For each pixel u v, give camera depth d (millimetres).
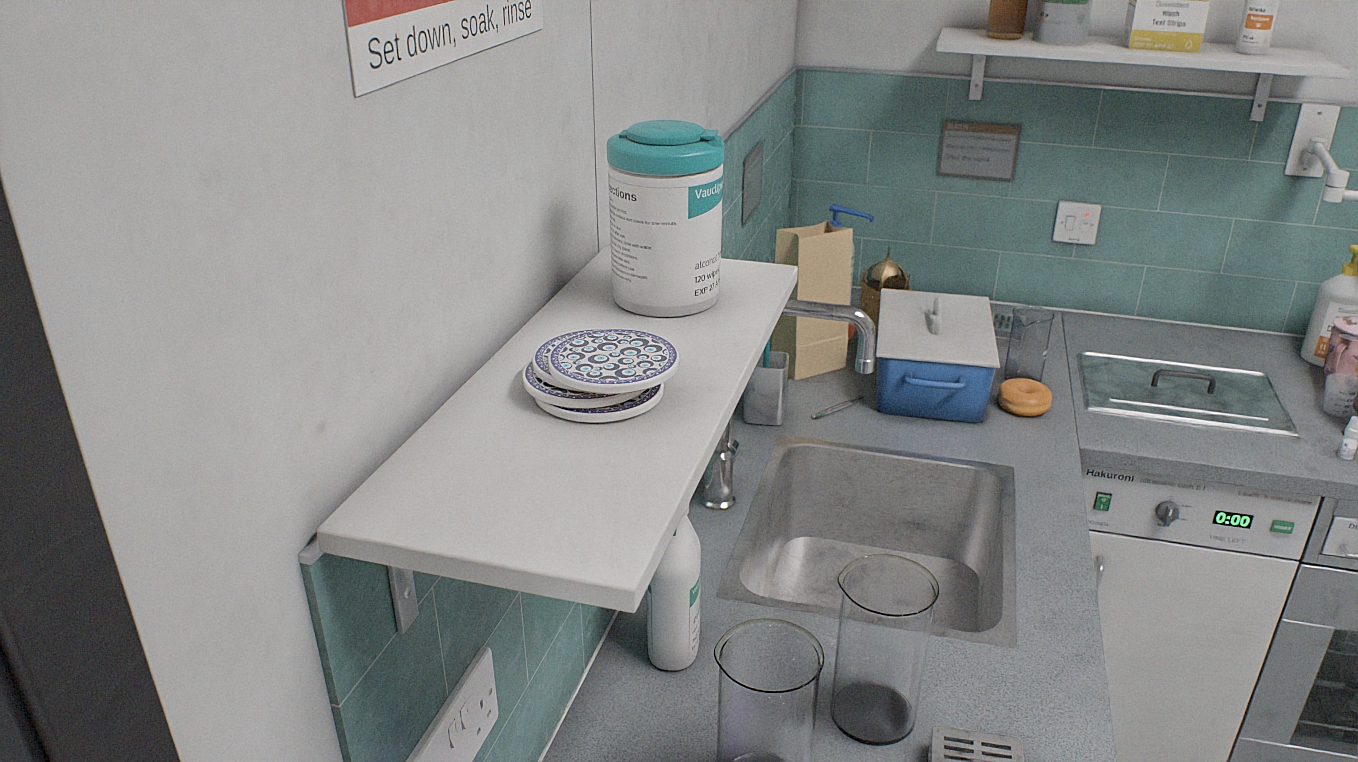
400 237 700
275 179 561
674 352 777
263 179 552
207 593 549
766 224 2020
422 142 711
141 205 469
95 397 457
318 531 628
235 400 553
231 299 539
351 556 630
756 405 1742
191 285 508
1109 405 1815
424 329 749
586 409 750
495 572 602
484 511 647
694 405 774
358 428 679
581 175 1020
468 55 755
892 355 1730
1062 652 1252
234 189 530
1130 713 1927
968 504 1664
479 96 785
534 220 920
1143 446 1698
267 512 593
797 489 1729
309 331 611
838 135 2185
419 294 735
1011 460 1658
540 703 1080
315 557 632
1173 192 2047
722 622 1304
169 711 529
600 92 1041
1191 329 2129
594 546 615
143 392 485
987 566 1577
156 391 494
